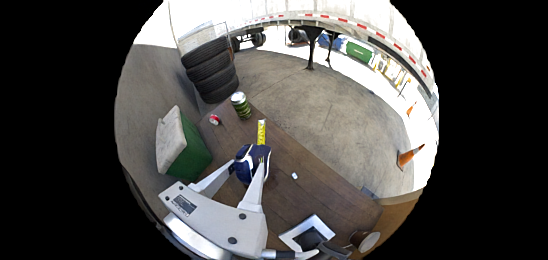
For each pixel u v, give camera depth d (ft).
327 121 4.450
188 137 0.792
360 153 3.259
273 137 1.252
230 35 13.239
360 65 10.258
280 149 1.149
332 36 6.901
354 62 10.726
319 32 4.640
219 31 10.260
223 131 1.340
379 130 3.759
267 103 5.383
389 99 5.476
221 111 1.596
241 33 11.087
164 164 0.434
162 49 1.408
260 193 0.340
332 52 12.915
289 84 6.408
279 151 1.135
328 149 3.615
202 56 3.257
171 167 0.517
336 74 7.447
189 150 0.700
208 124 1.436
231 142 1.229
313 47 5.912
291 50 12.210
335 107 4.978
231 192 0.835
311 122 4.475
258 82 6.792
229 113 1.556
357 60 11.935
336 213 0.598
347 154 3.356
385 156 2.780
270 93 5.904
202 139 1.261
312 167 0.987
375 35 1.547
